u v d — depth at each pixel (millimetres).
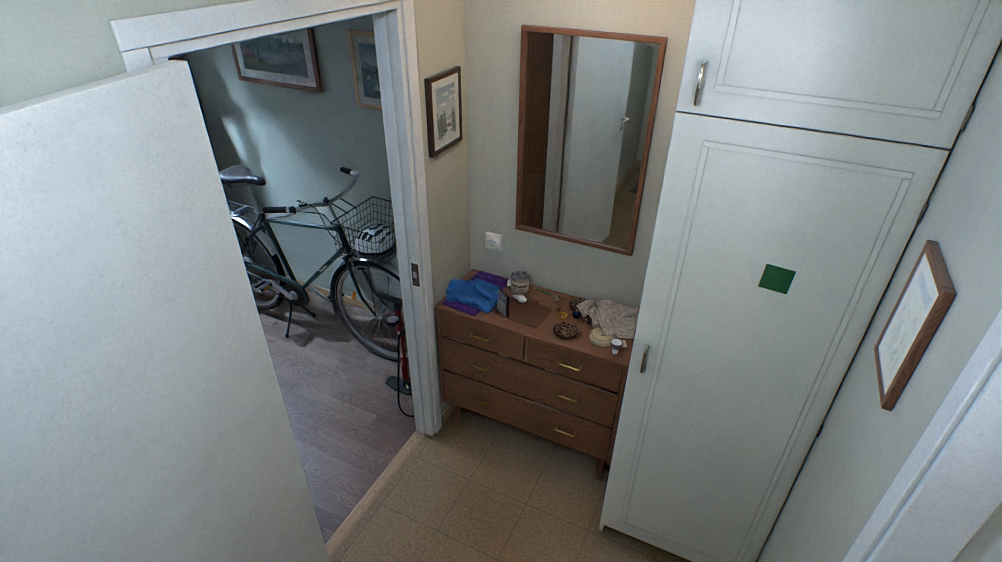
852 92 1237
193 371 1294
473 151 2458
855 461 1298
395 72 1905
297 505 1850
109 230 1029
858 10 1161
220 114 3501
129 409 1135
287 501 1785
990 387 795
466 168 2498
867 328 1500
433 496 2600
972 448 850
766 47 1268
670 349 1795
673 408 1911
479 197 2567
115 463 1123
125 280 1079
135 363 1132
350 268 3078
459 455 2799
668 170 1509
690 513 2129
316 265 3825
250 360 1491
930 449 903
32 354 927
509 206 2519
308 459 2768
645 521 2267
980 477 868
